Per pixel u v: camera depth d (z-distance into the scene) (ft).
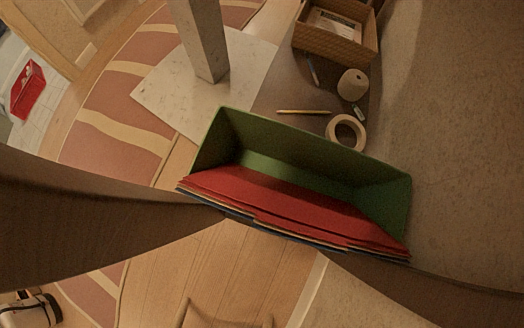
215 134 0.889
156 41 2.382
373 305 0.690
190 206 0.536
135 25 2.568
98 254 0.186
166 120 1.983
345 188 1.310
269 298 1.599
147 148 1.935
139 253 0.303
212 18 1.321
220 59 1.858
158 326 1.455
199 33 1.333
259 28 2.436
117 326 1.381
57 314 1.149
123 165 1.891
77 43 1.922
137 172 1.866
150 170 1.873
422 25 0.811
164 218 0.384
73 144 1.947
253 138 1.094
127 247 0.259
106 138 1.974
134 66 2.258
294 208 0.720
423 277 0.363
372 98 1.645
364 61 1.432
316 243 0.537
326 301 1.151
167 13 2.586
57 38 1.452
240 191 0.709
